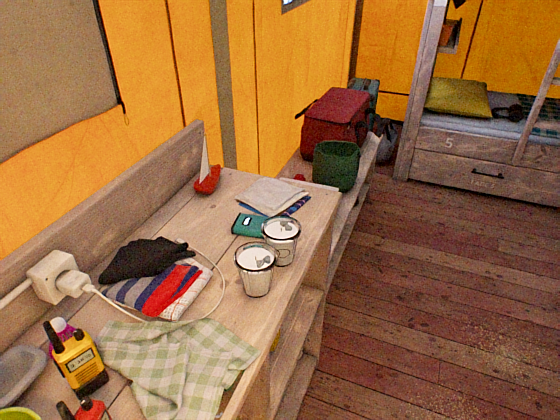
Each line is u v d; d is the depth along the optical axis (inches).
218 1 51.95
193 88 51.29
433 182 107.38
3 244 31.42
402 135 103.47
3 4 27.15
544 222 96.16
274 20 69.95
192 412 25.31
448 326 71.73
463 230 93.69
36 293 30.12
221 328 30.45
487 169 100.03
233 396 26.32
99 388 26.74
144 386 26.12
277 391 42.38
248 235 39.14
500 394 61.56
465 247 88.86
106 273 34.36
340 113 79.03
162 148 41.69
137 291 31.66
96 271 35.56
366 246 89.12
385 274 82.08
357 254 86.95
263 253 32.68
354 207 91.89
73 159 35.91
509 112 103.57
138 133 43.26
